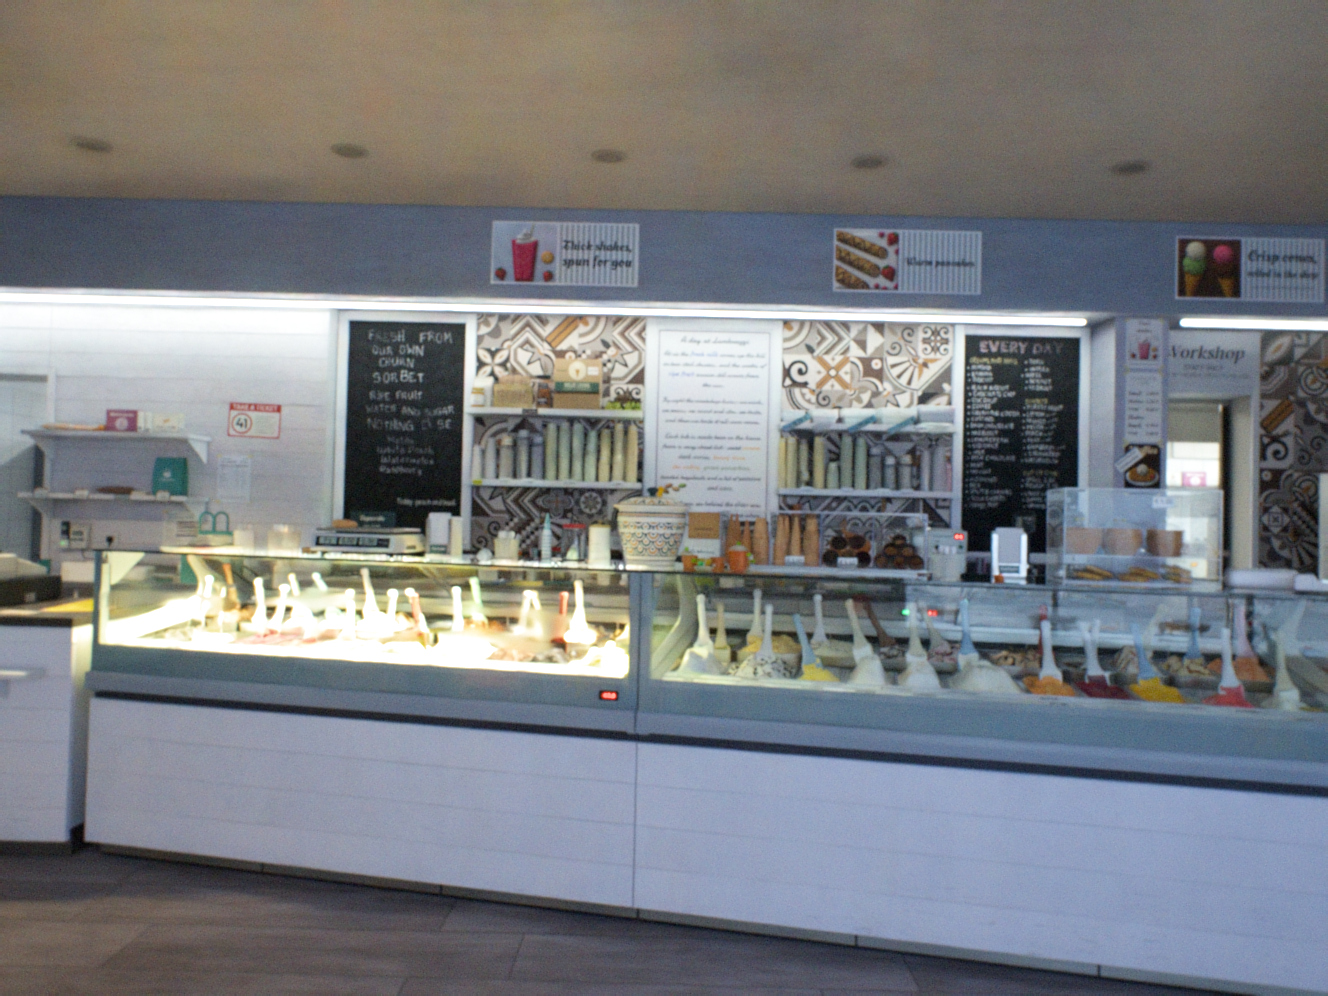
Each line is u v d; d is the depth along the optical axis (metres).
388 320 6.122
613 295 5.690
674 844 3.064
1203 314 5.662
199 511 5.882
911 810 2.901
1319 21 3.401
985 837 2.851
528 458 5.923
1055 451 6.087
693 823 3.052
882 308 5.703
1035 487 6.082
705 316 6.059
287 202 5.717
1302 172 4.844
